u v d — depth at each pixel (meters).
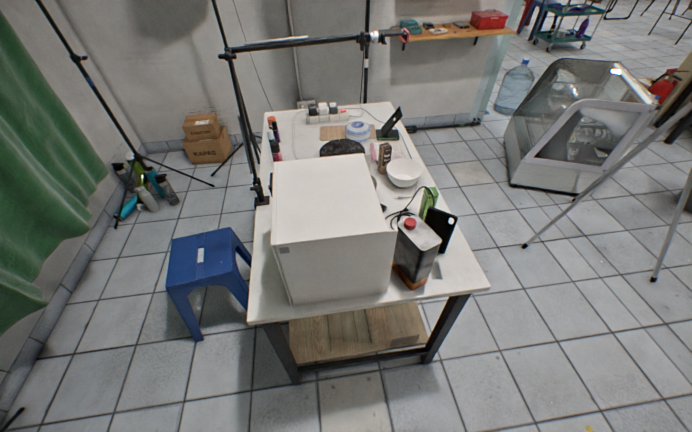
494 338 1.485
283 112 1.600
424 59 2.437
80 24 1.962
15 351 1.375
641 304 1.591
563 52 4.176
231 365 1.426
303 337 1.329
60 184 1.389
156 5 1.946
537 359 1.414
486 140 2.702
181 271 1.262
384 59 2.392
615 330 1.499
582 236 1.917
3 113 1.176
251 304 0.833
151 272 1.801
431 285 0.862
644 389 1.318
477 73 2.586
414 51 2.380
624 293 1.637
